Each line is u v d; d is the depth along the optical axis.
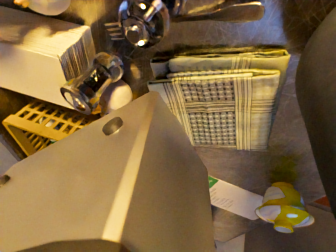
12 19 0.305
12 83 0.330
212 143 0.381
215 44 0.267
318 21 0.216
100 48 0.327
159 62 0.307
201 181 0.070
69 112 0.468
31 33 0.284
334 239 1.941
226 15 0.226
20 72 0.303
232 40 0.256
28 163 0.081
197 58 0.270
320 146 0.142
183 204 0.051
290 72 0.264
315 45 0.165
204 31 0.259
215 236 0.864
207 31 0.258
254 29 0.240
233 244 1.727
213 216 0.706
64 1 0.253
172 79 0.301
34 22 0.301
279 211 0.396
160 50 0.297
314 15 0.213
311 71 0.164
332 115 0.132
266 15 0.226
